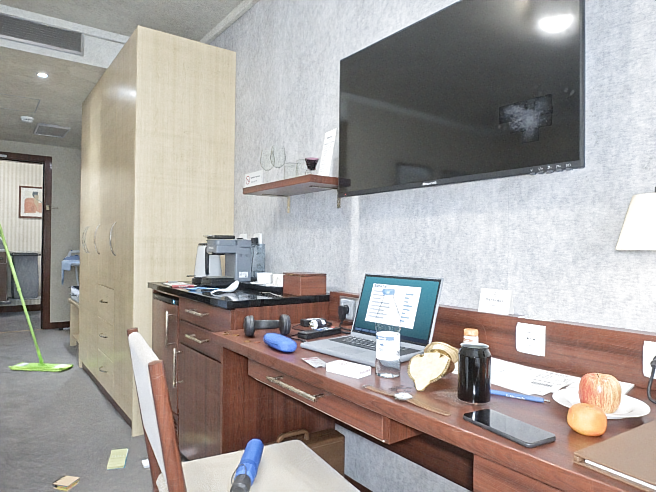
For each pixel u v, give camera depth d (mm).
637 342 1083
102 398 3226
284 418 1885
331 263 2128
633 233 907
